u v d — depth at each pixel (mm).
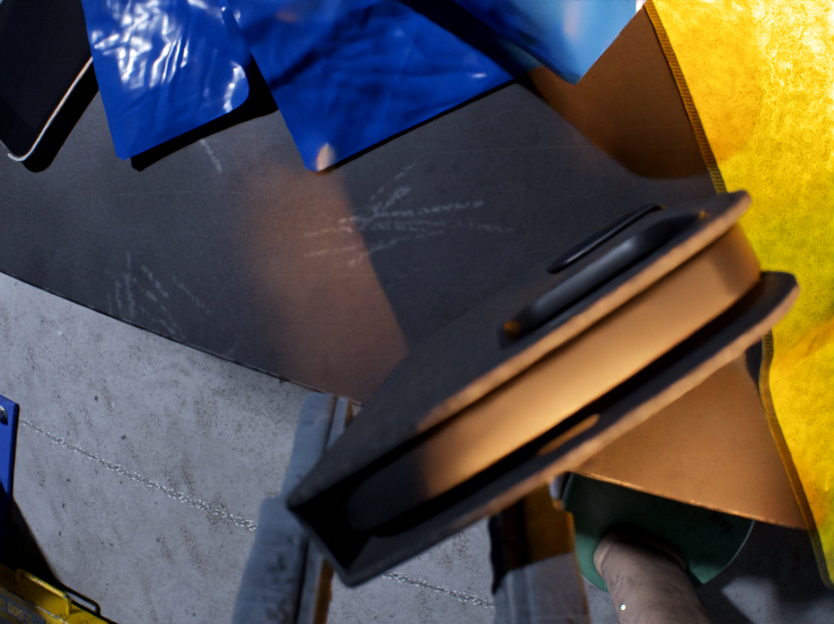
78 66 253
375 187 253
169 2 248
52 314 1241
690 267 85
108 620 1291
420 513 101
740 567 1139
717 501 249
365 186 253
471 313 224
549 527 116
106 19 247
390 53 240
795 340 221
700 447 248
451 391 90
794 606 1132
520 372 89
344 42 236
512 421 89
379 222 254
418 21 240
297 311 260
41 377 1256
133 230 264
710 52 232
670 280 85
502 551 116
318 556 109
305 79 238
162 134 252
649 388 88
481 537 1184
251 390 1206
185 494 1238
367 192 253
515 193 248
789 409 240
